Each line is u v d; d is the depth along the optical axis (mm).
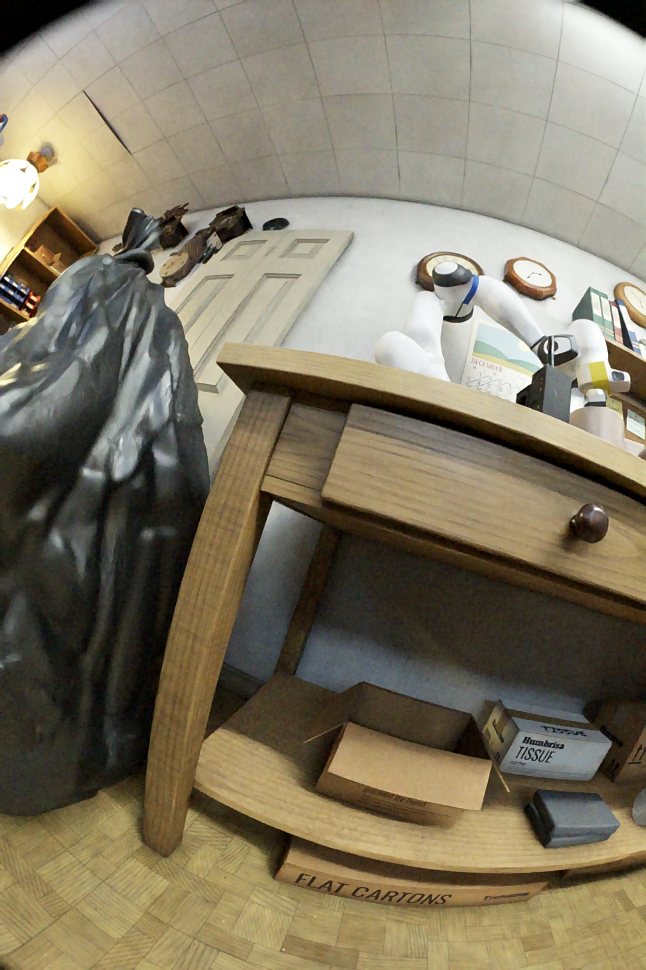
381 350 711
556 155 495
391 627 855
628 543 219
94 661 335
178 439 421
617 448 215
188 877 237
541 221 866
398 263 1012
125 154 770
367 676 846
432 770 337
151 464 388
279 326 891
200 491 456
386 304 992
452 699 793
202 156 893
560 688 732
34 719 224
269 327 895
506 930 157
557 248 907
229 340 905
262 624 919
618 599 228
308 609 822
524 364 874
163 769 278
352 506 271
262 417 308
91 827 240
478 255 962
